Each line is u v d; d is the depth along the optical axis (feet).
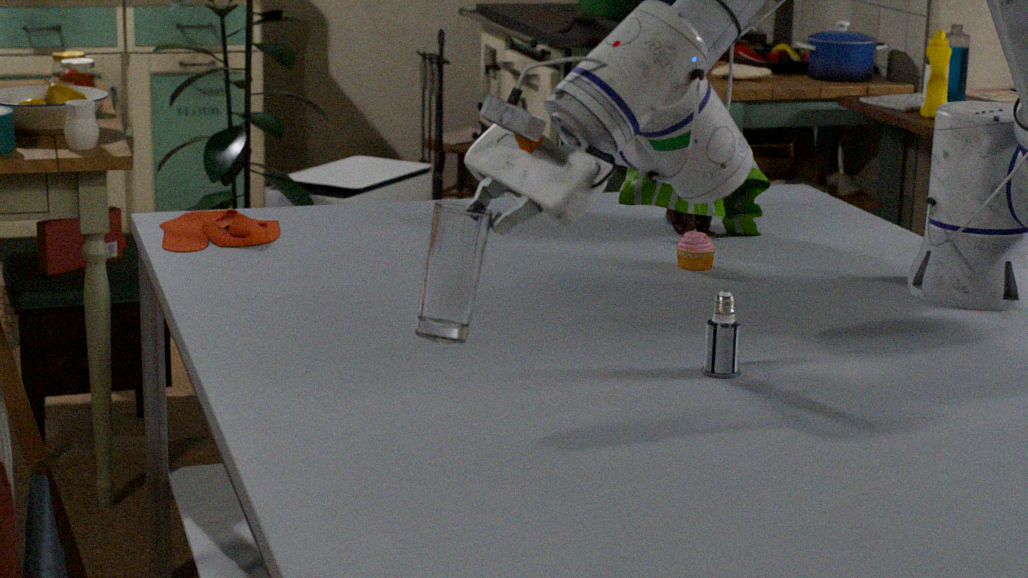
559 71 15.871
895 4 14.418
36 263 12.774
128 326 12.452
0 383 7.559
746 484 6.217
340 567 5.467
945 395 7.227
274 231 9.757
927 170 14.232
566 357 7.628
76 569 7.865
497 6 17.979
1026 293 8.535
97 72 17.861
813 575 5.480
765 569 5.516
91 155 11.103
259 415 6.820
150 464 10.409
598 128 6.200
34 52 17.641
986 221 8.456
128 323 12.447
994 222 8.453
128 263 12.820
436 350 7.689
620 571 5.480
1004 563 5.598
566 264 9.204
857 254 9.544
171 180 18.367
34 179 11.176
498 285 8.768
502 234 6.180
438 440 6.589
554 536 5.735
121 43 17.851
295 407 6.919
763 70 14.212
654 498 6.072
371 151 20.546
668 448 6.555
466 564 5.508
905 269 9.246
